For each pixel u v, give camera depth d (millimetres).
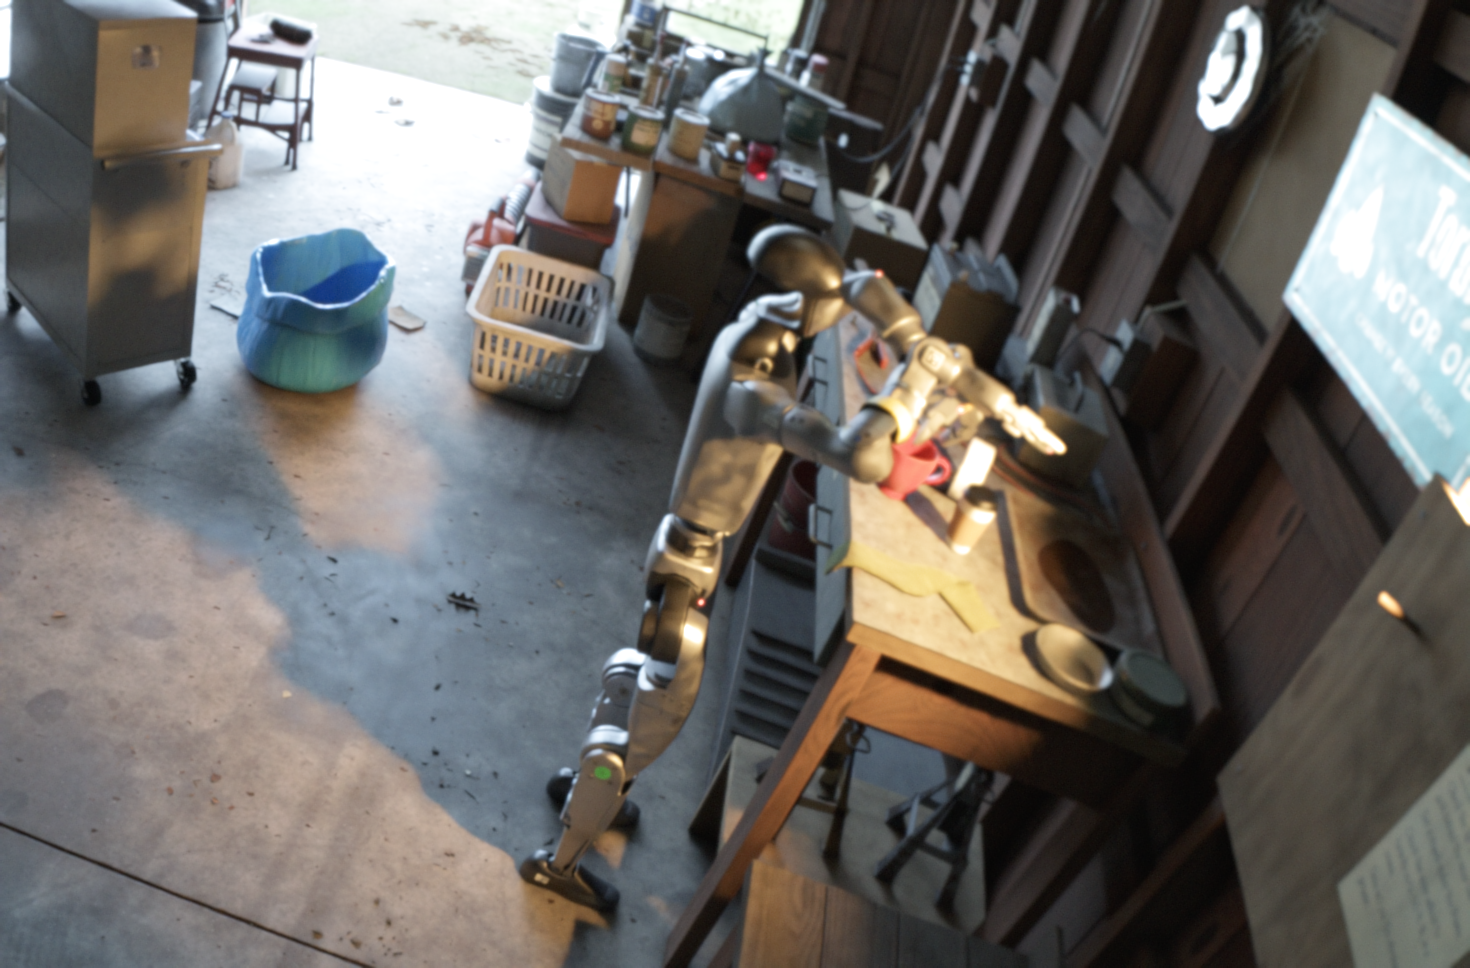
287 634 2829
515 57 6520
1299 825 1140
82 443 3303
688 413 3728
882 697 1700
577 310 3904
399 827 2453
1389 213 1131
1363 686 1071
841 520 1888
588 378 3812
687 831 2497
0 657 2703
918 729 1705
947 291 2182
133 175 3020
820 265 1519
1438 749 902
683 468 1771
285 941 2242
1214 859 1394
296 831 2427
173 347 3462
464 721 2677
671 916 2337
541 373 3546
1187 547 1709
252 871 2350
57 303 3422
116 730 2579
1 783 2453
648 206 3836
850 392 2102
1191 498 1659
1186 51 2037
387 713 2676
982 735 1660
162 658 2741
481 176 5010
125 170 2972
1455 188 970
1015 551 1791
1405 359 1080
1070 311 2214
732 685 2675
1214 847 1383
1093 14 2528
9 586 2870
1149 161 2212
